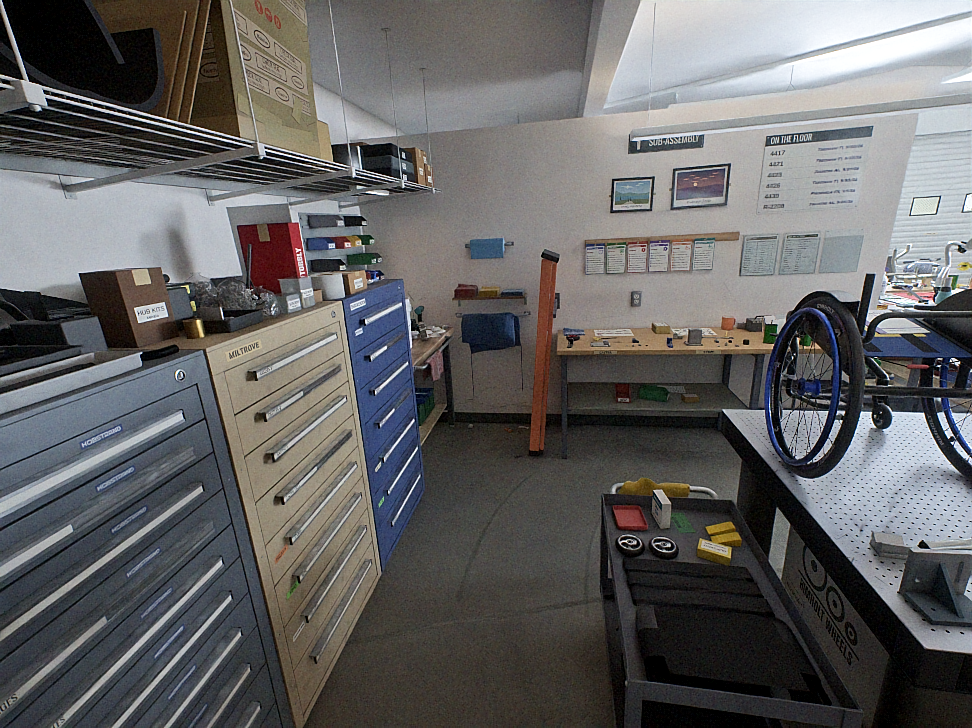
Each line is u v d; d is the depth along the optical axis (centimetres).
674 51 331.4
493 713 166.0
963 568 101.6
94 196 162.5
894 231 612.7
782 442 164.3
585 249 348.3
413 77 312.6
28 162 141.4
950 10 368.8
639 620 127.2
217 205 218.6
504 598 215.6
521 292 348.8
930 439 172.0
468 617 206.4
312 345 160.2
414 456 277.6
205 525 113.2
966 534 123.2
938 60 542.9
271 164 181.0
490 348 379.5
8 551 75.2
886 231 312.2
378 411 223.9
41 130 114.0
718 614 126.8
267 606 140.9
